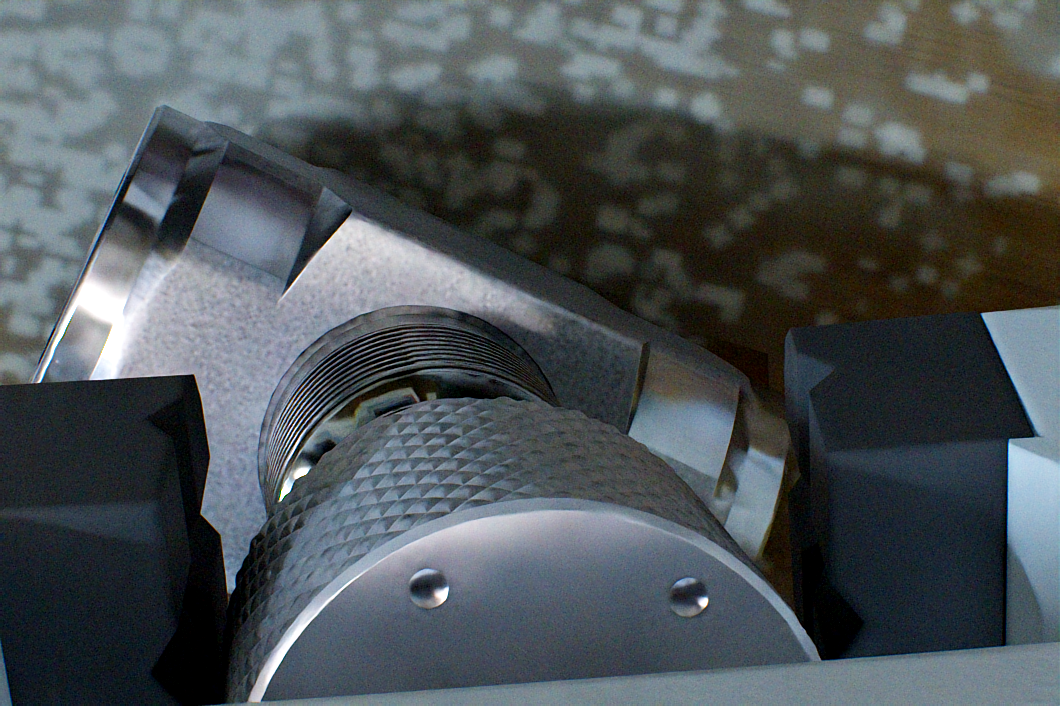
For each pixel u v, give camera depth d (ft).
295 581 0.365
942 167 0.694
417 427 0.408
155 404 0.408
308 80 0.669
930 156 0.693
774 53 0.683
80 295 0.574
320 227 0.584
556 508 0.350
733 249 0.690
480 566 0.350
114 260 0.576
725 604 0.356
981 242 0.699
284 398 0.569
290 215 0.588
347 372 0.529
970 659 0.269
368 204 0.606
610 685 0.269
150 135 0.594
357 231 0.578
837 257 0.694
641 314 0.690
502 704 0.266
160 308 0.575
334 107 0.669
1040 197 0.699
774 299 0.694
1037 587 0.378
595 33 0.674
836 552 0.384
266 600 0.375
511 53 0.674
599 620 0.354
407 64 0.671
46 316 0.670
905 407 0.389
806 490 0.437
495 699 0.268
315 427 0.508
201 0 0.662
